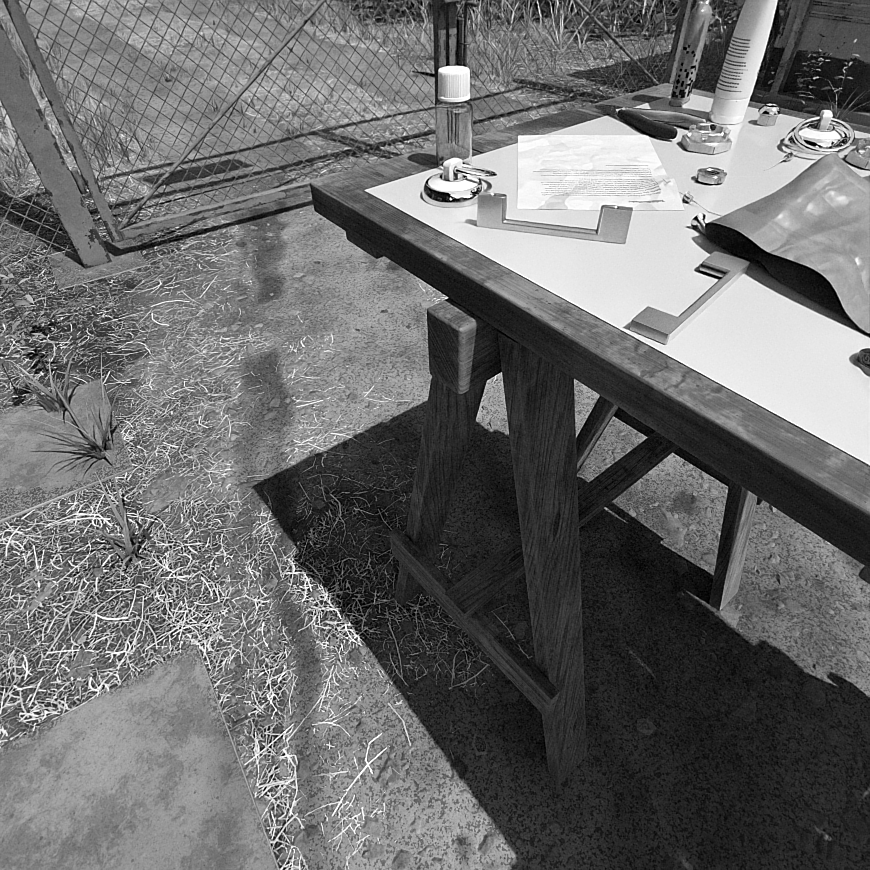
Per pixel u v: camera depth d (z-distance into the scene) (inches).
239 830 34.22
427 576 33.95
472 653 41.90
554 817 34.48
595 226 19.23
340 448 57.46
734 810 34.46
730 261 16.59
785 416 12.36
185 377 66.55
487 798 35.30
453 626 43.46
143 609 45.27
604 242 18.39
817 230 16.25
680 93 28.10
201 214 90.50
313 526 50.60
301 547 49.04
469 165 22.22
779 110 25.58
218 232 94.16
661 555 47.39
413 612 44.39
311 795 35.70
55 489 54.24
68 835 34.31
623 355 14.14
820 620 42.91
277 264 85.63
